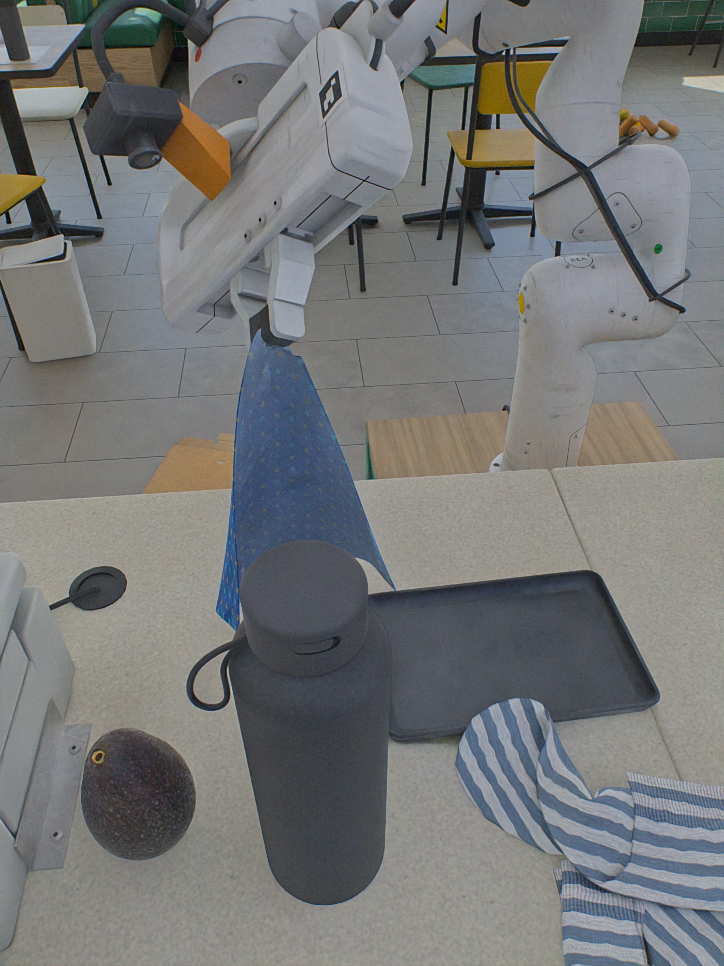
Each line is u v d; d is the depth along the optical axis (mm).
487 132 2964
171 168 4020
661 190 772
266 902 452
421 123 4552
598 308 802
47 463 2195
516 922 443
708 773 510
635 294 801
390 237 3336
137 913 449
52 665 527
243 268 406
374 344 2666
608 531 682
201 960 430
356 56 333
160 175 3944
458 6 563
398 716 540
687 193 777
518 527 687
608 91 749
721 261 3122
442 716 540
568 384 863
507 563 654
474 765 507
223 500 718
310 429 433
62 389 2478
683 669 571
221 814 493
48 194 3763
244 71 390
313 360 2592
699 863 460
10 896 436
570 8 692
